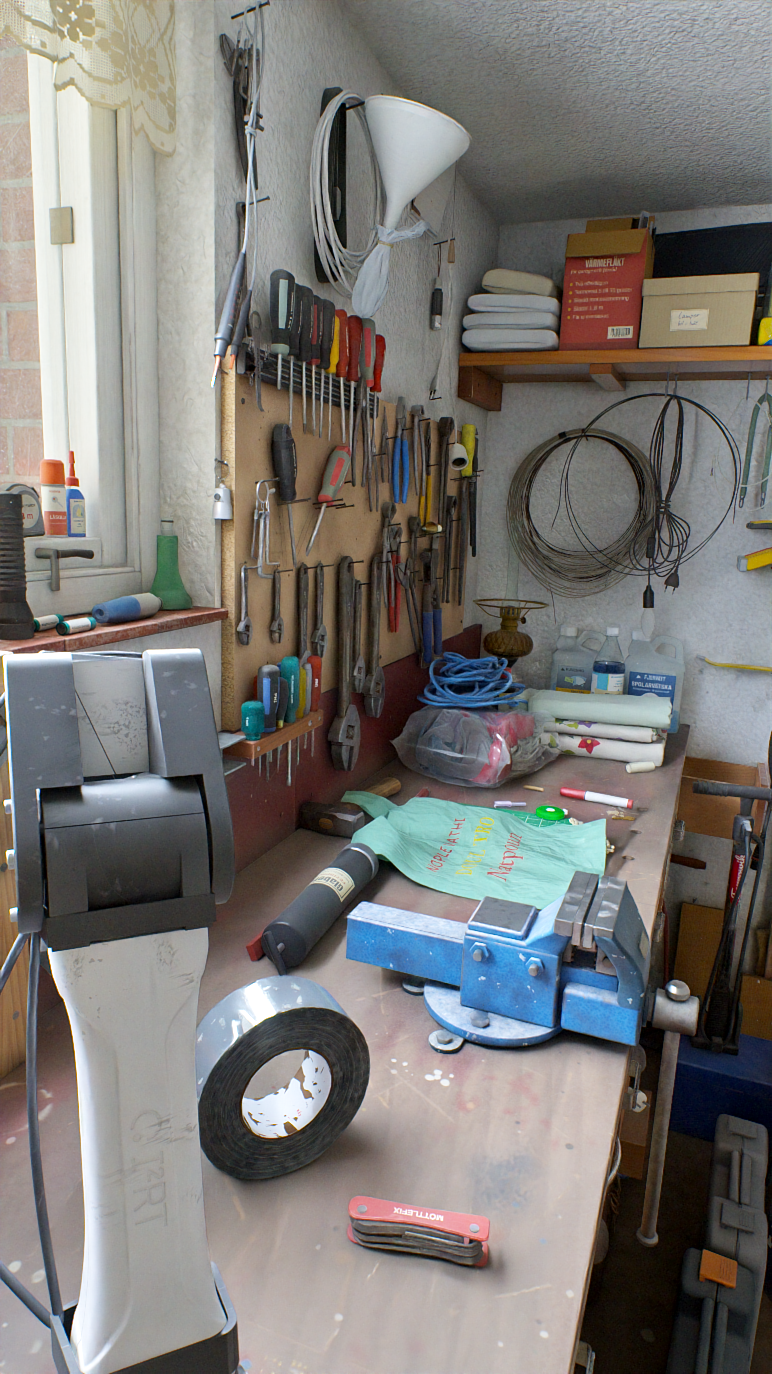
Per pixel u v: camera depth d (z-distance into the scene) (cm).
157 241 109.8
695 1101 198.3
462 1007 91.6
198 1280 36.8
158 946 36.9
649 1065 225.7
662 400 214.8
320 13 124.9
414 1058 85.5
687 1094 198.7
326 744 151.0
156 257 110.3
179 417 113.3
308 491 133.6
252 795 127.8
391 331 162.9
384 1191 68.8
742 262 200.0
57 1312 38.8
